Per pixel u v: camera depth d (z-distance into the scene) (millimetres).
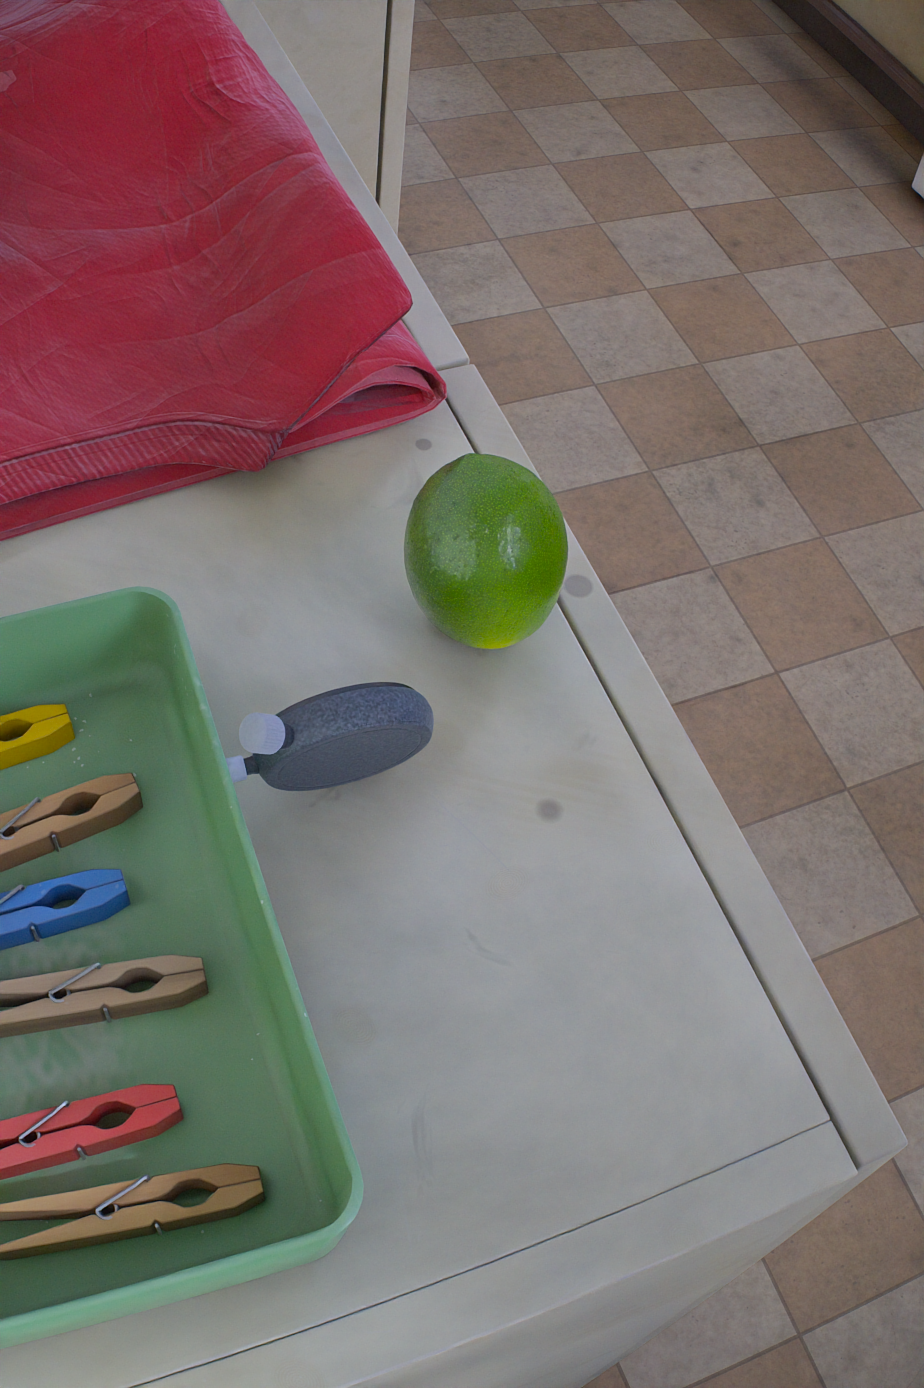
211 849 410
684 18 2272
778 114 2110
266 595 472
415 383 509
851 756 1405
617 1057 389
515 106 2044
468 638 445
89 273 535
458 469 427
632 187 1943
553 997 398
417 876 417
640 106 2079
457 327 1728
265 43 685
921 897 1317
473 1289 348
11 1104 361
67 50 560
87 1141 348
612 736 451
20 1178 349
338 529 492
